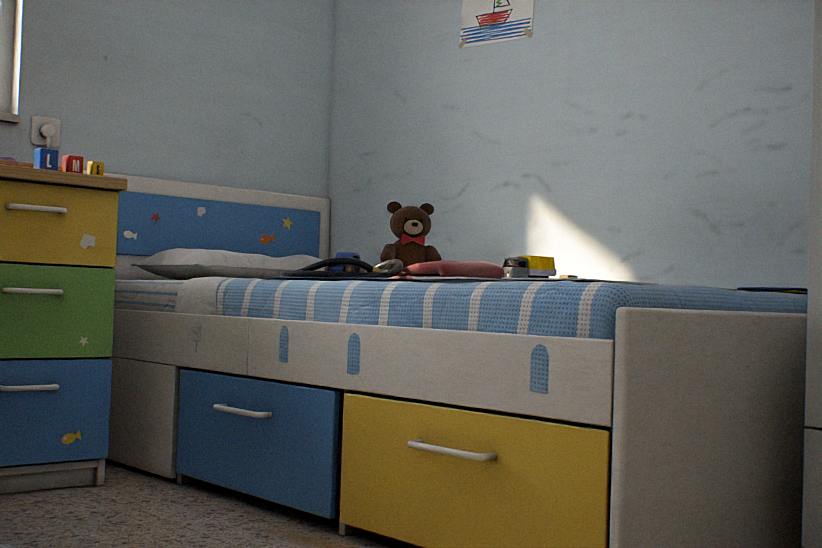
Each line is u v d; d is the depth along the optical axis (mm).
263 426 2181
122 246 3017
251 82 3359
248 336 2243
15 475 2300
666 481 1555
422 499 1797
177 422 2486
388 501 1866
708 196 2436
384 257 2863
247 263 2854
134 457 2616
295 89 3478
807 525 1667
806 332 1853
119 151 3046
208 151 3251
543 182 2828
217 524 2053
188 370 2432
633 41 2620
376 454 1897
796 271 2262
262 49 3388
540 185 2836
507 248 2920
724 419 1666
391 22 3352
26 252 2280
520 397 1635
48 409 2316
